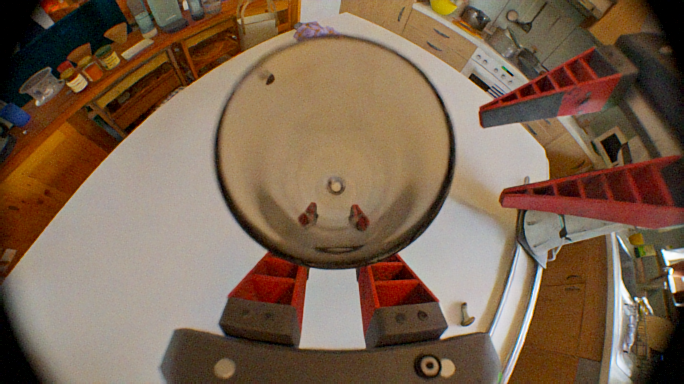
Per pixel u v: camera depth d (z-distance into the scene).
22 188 0.333
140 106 0.791
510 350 0.351
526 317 0.380
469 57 1.241
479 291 0.414
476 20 1.139
